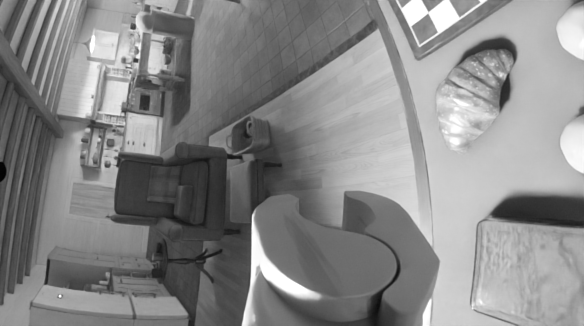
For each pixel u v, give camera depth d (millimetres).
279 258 75
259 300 67
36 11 3454
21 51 3180
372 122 916
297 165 1409
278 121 1707
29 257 4266
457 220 165
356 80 1048
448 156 200
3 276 2887
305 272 63
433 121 233
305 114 1424
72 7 5538
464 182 170
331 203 1060
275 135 1714
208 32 3668
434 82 237
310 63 1435
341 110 1129
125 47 7493
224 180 2006
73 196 5726
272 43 1923
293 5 1663
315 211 1157
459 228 159
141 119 6138
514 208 104
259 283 76
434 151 223
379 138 861
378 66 915
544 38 92
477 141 163
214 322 1795
